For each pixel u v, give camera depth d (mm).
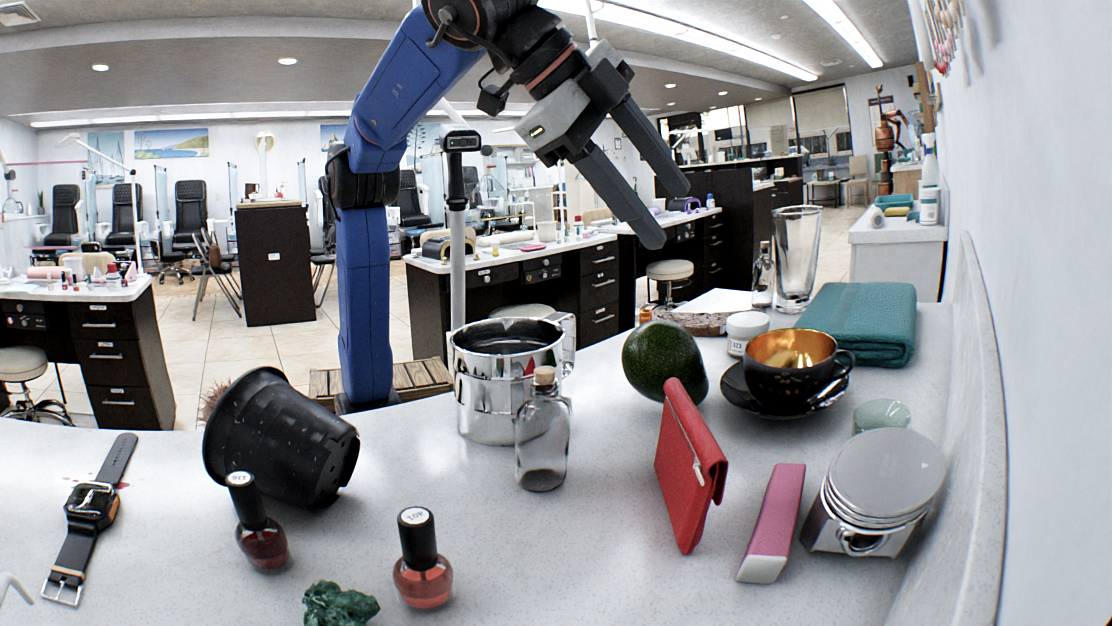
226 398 249
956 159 363
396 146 686
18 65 2478
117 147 6526
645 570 143
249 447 229
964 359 98
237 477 183
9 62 2359
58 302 1387
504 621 129
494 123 9581
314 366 2611
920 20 647
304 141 7964
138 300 1517
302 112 7016
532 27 366
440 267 1956
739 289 2742
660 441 236
